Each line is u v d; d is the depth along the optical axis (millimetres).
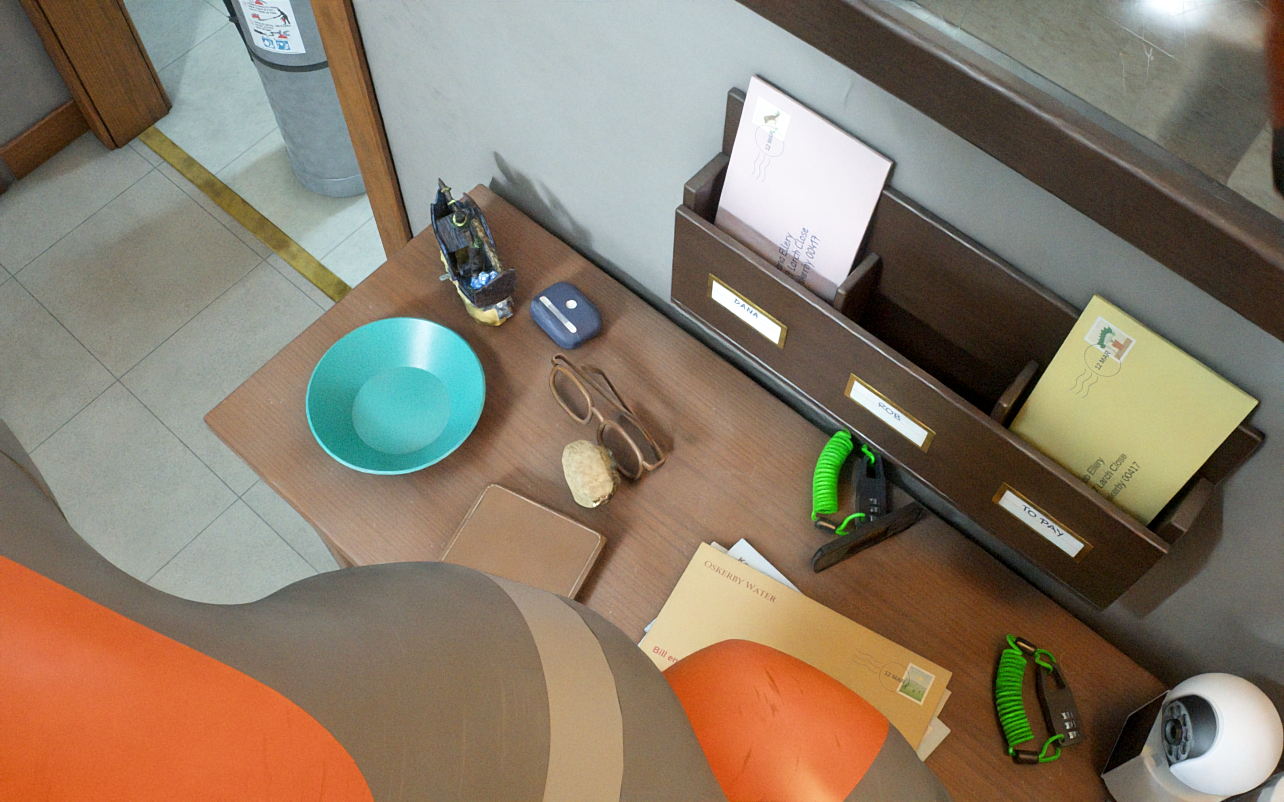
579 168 1004
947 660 900
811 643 896
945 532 952
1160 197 561
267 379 1010
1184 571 804
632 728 376
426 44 1035
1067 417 737
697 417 1000
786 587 918
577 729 357
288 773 254
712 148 847
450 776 310
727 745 474
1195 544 775
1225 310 616
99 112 2095
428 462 935
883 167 720
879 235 770
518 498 941
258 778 245
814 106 736
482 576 387
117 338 1981
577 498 937
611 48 844
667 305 1071
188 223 2102
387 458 960
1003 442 745
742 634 899
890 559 940
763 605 911
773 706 482
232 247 2077
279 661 272
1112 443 724
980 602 923
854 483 972
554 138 997
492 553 918
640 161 927
